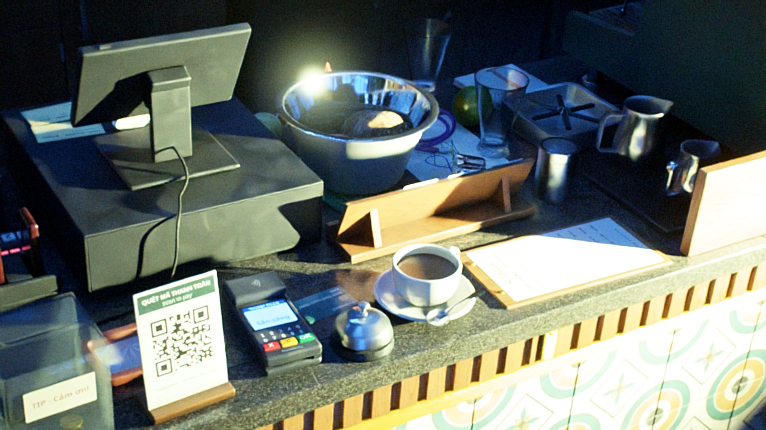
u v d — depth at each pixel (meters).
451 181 1.791
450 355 1.610
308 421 1.625
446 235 1.817
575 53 2.307
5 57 2.966
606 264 1.779
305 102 1.990
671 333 1.965
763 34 1.891
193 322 1.429
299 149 1.914
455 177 1.800
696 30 2.014
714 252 1.835
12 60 2.979
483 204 1.889
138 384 1.491
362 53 3.419
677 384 2.051
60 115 1.868
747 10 1.909
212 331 1.449
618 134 2.018
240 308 1.586
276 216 1.726
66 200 1.652
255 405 1.468
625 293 1.743
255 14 3.187
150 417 1.428
